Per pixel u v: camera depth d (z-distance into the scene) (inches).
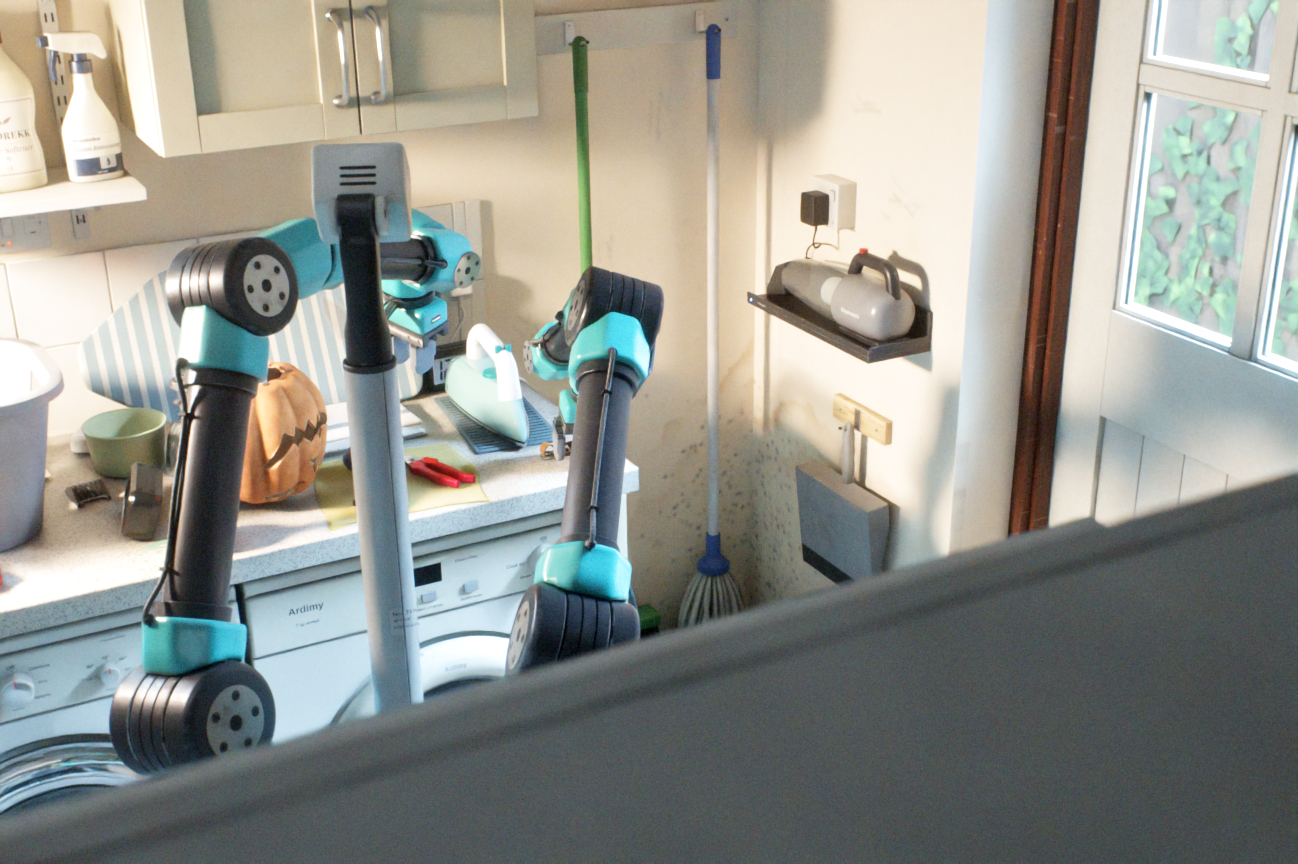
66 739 89.36
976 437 109.74
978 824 8.39
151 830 8.41
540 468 99.45
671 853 8.19
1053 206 104.16
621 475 75.00
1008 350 108.34
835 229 113.98
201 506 65.73
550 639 68.53
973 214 102.67
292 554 89.88
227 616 65.95
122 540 90.55
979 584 10.87
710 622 18.06
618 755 9.01
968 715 9.36
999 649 10.06
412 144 110.55
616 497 74.07
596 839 8.30
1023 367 109.38
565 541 72.11
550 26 111.67
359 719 16.25
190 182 104.14
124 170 98.44
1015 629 10.29
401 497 62.64
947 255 105.78
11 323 101.46
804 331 113.48
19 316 101.54
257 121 92.60
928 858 8.13
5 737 87.24
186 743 62.86
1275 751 8.99
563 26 112.14
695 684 9.70
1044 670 9.82
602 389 76.65
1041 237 105.15
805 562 130.34
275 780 8.81
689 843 8.26
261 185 106.46
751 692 9.61
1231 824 8.37
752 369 131.47
